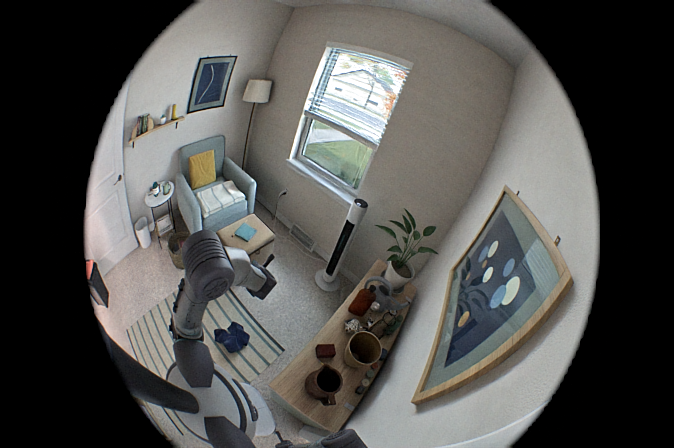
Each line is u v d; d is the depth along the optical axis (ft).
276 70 5.893
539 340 0.411
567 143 0.400
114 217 2.414
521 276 0.887
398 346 2.974
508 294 0.966
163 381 0.336
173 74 2.529
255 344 4.568
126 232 3.287
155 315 3.267
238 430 0.643
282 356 4.656
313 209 7.349
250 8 2.718
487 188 2.928
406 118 4.567
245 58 4.766
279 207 8.325
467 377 0.805
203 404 0.618
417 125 4.491
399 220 5.766
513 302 0.849
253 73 5.655
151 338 2.665
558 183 0.624
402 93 4.316
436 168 4.661
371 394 2.271
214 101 5.040
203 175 5.707
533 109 1.132
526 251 0.940
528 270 0.820
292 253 7.488
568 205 0.461
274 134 7.093
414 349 2.252
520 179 1.505
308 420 2.364
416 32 3.122
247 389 2.968
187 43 1.999
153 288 3.773
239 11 2.510
